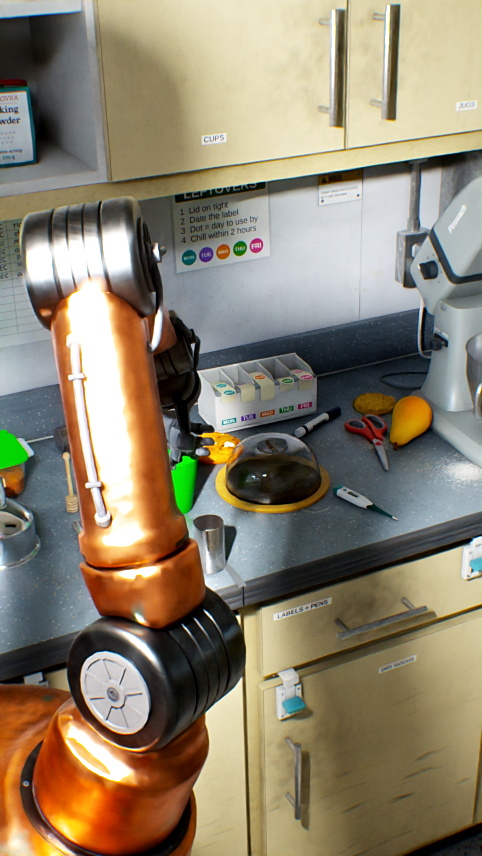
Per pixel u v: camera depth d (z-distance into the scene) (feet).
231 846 6.174
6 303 6.364
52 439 6.744
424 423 6.489
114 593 2.684
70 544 5.662
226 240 6.807
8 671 4.890
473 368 6.066
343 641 5.868
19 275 6.327
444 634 6.197
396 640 6.090
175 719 2.642
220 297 6.969
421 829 6.883
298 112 5.430
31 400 6.611
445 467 6.258
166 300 6.813
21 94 5.171
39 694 3.452
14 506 5.530
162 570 2.652
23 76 5.817
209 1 5.006
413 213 7.257
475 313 6.413
